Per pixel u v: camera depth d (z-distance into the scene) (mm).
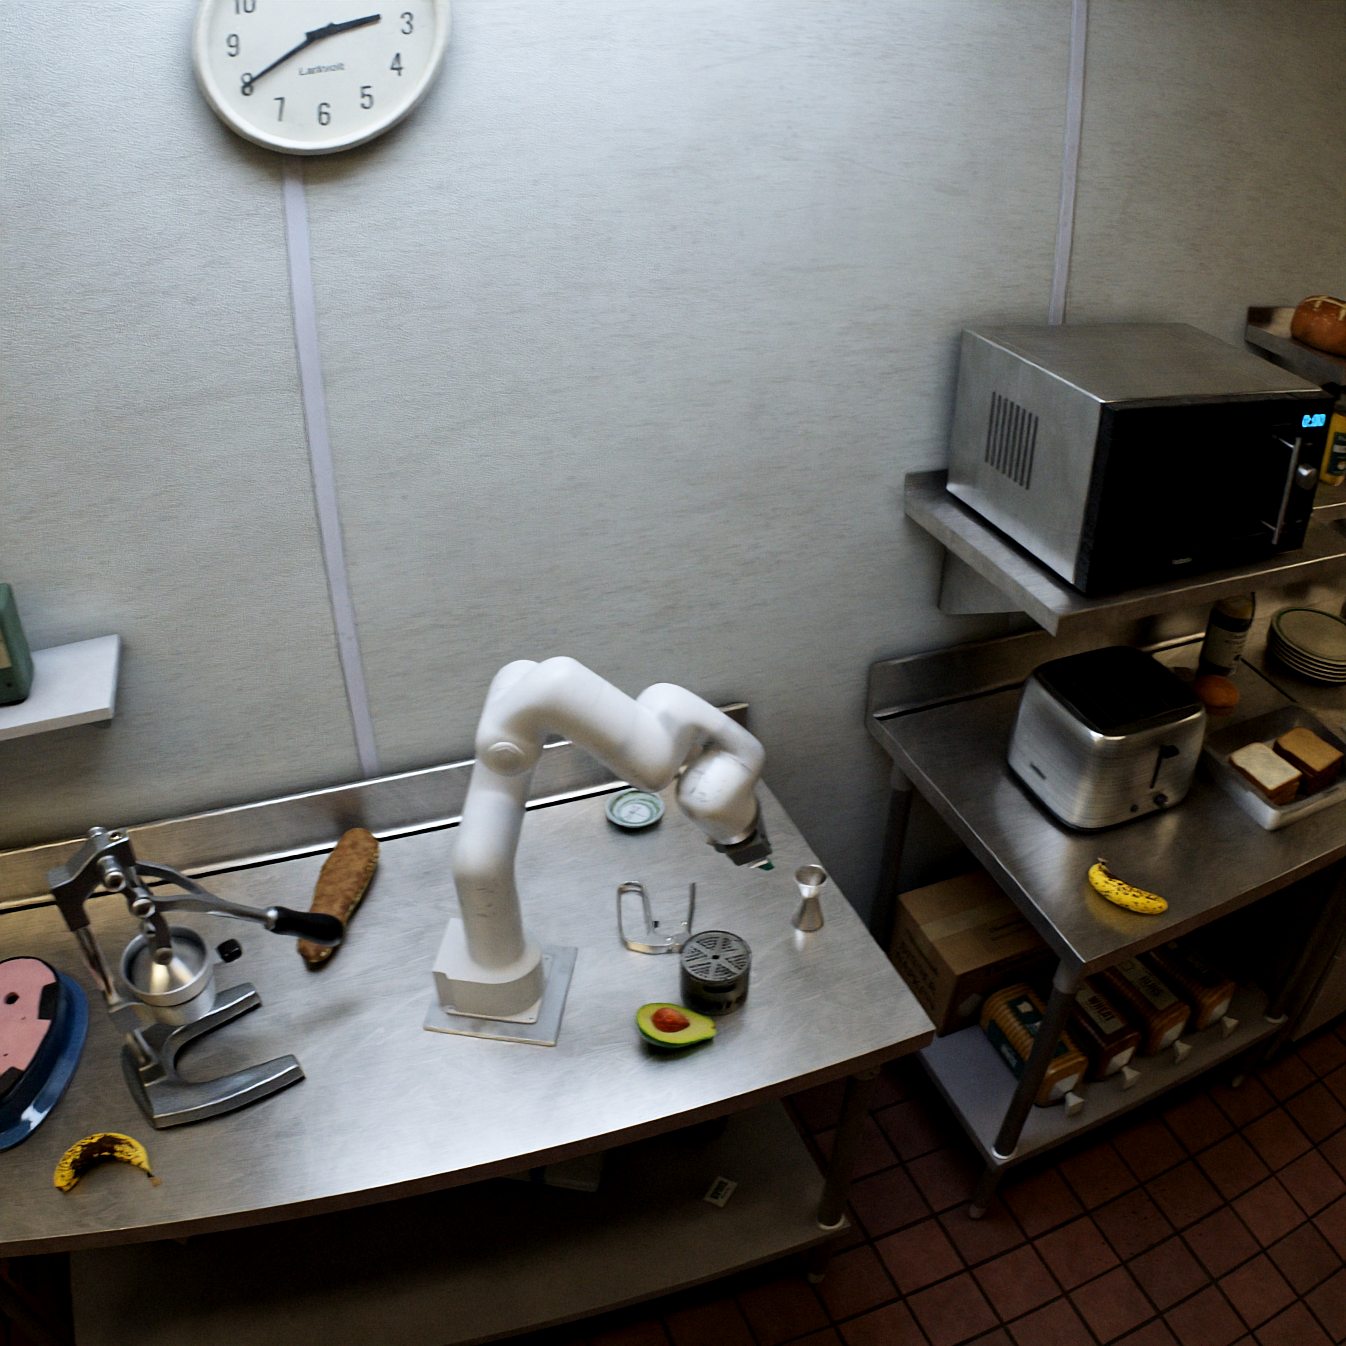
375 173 1322
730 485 1759
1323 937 2102
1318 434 1589
